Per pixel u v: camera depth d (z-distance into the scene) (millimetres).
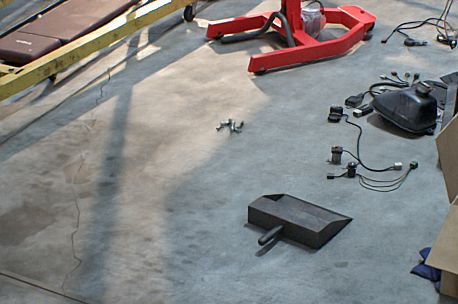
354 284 2775
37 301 2714
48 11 4548
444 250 2499
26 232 3023
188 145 3512
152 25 4538
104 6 4514
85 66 4135
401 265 2853
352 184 3262
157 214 3111
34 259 2895
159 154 3455
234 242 2969
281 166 3373
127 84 3971
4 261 2885
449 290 2707
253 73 4052
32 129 3633
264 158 3423
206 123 3661
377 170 3332
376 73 4044
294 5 4180
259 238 2908
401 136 3556
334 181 3281
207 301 2714
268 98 3843
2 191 3241
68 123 3673
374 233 3003
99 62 4170
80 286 2777
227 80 3994
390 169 3347
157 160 3418
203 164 3390
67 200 3189
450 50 4255
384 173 3324
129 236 3002
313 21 4228
